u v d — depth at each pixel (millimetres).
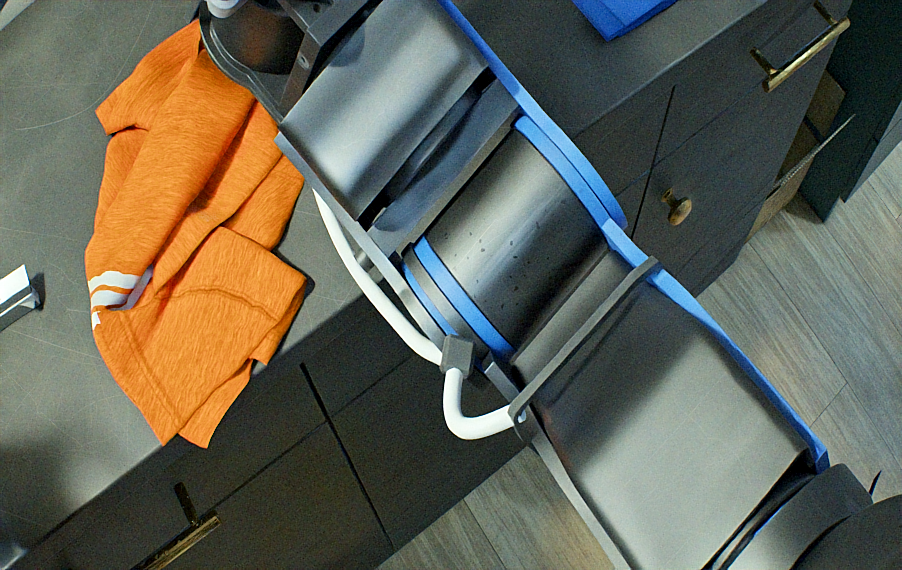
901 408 1393
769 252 1538
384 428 806
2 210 567
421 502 1122
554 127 286
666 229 973
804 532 178
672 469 207
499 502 1368
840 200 1582
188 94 552
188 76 557
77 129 594
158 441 491
